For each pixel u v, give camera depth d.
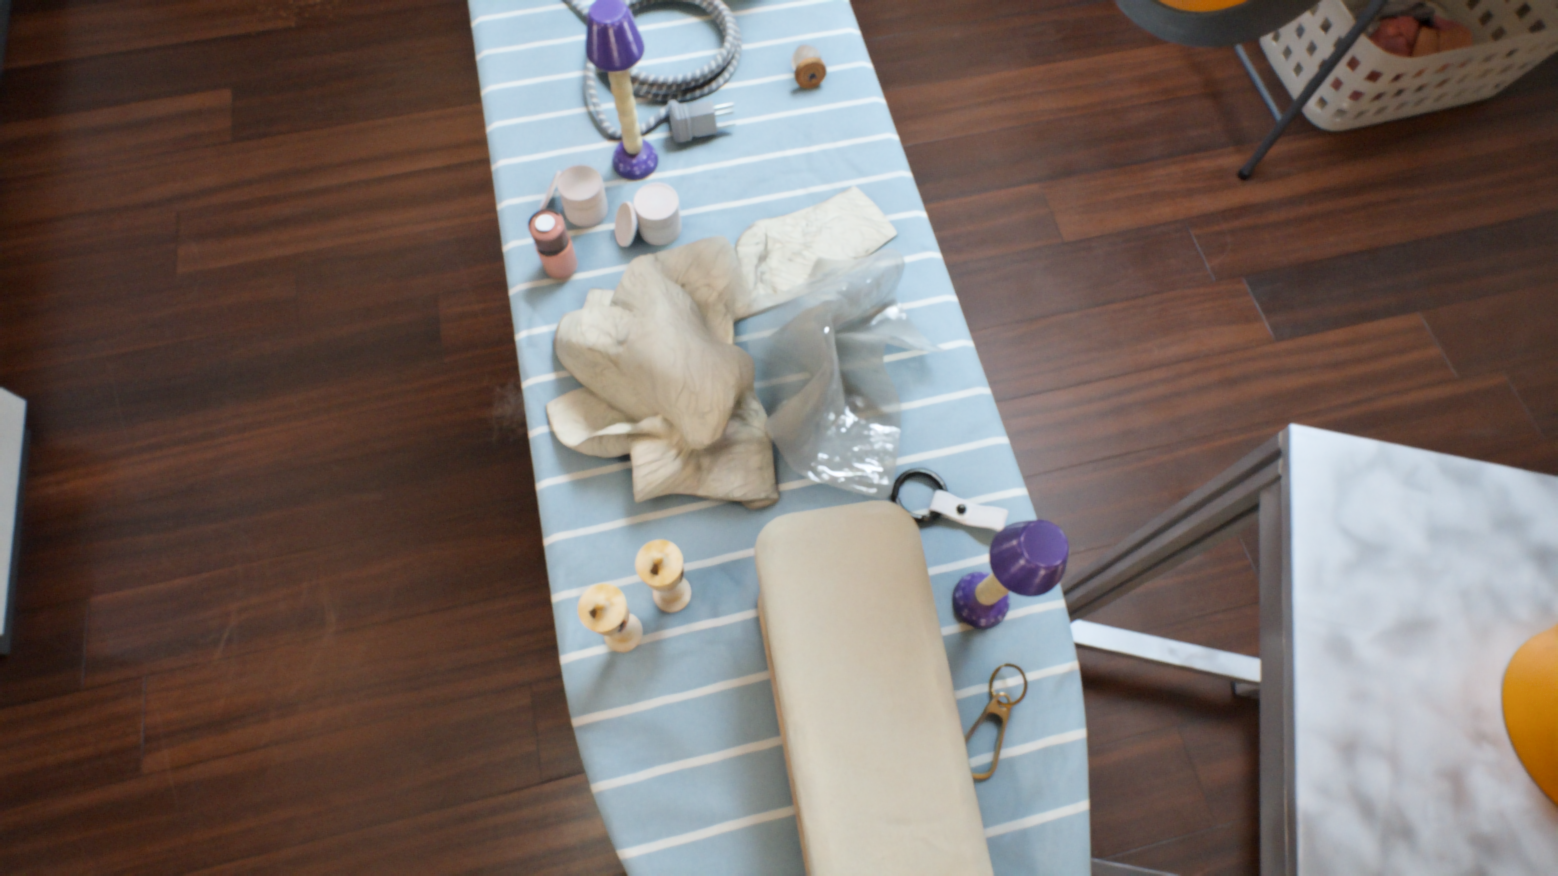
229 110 1.939
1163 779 1.450
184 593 1.526
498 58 0.845
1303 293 1.827
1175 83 2.043
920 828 0.490
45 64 1.976
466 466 1.631
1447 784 0.609
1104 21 2.114
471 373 1.705
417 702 1.466
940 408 0.713
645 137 0.812
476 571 1.555
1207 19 0.324
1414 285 1.842
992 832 0.591
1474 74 1.905
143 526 1.570
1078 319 1.789
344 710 1.458
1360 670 0.637
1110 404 1.716
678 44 0.858
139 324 1.728
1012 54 2.065
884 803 0.494
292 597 1.529
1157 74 2.052
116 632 1.498
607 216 0.777
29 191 1.842
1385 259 1.866
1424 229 1.899
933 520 0.676
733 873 0.578
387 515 1.590
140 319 1.732
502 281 1.787
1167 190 1.922
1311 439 0.708
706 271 0.675
